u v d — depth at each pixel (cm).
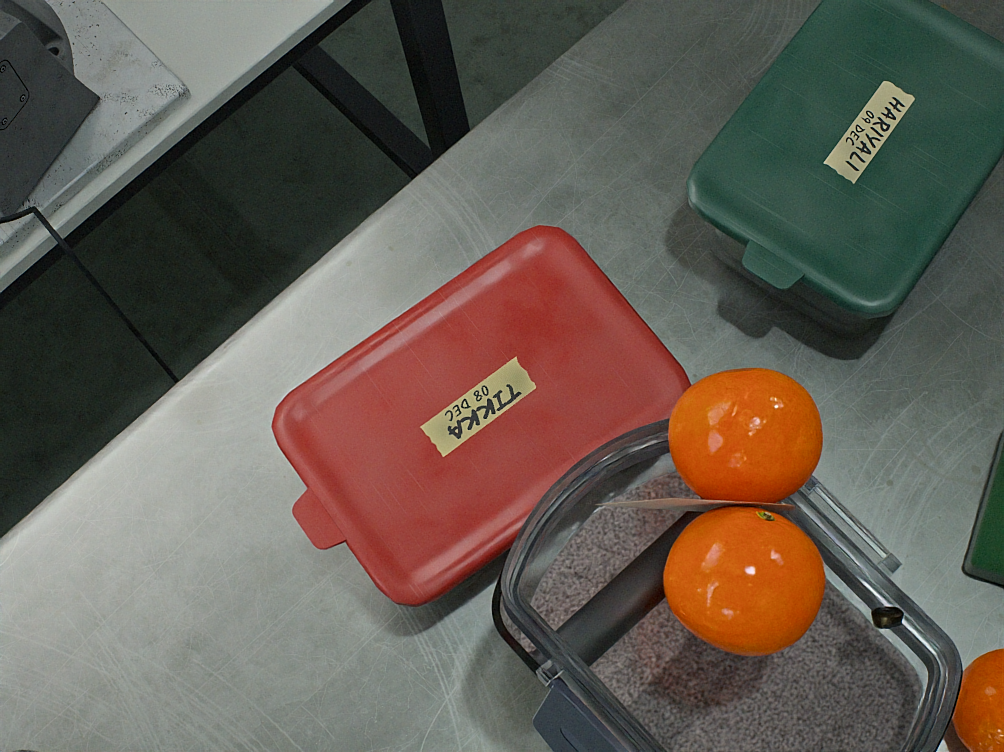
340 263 94.8
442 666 84.9
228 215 199.2
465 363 82.5
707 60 97.9
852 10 88.7
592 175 95.5
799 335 90.3
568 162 96.0
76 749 84.9
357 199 198.3
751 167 85.4
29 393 192.4
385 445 81.2
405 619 86.1
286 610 86.9
